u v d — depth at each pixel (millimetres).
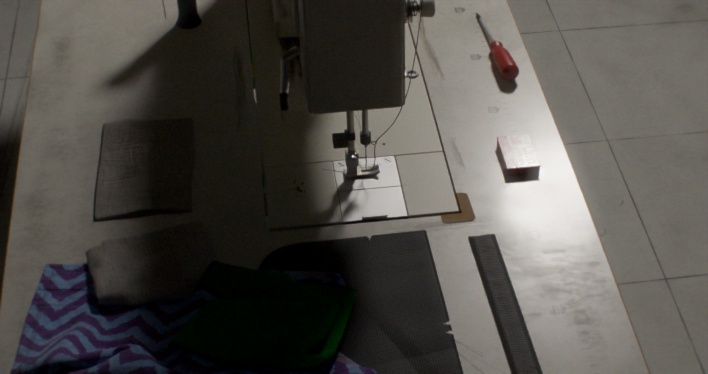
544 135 1363
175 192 1305
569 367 1114
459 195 1291
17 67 2861
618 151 2571
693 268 2309
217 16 1558
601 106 2686
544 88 2739
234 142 1369
